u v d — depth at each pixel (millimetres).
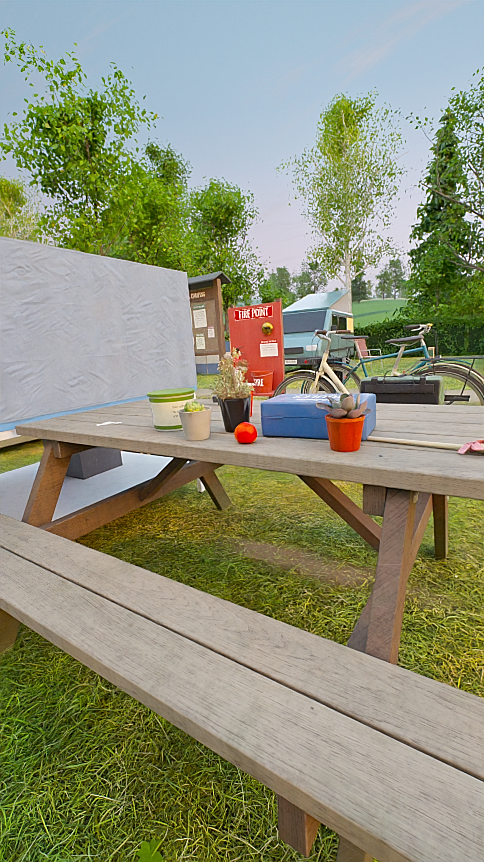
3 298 1417
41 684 1117
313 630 1289
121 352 1906
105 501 1523
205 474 2111
